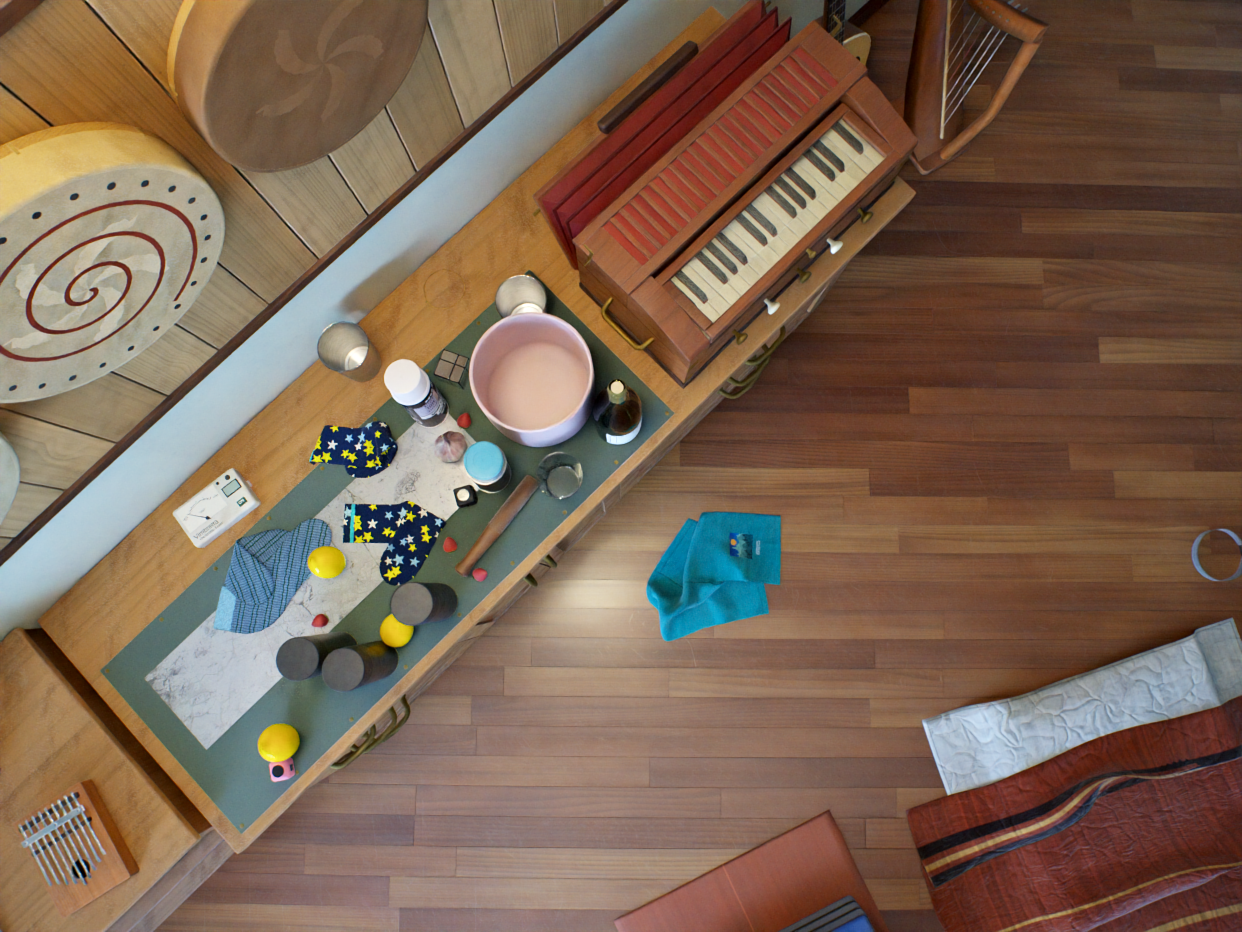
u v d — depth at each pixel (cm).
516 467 162.9
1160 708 229.5
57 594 157.8
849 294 251.9
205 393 145.0
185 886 219.8
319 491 161.9
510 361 164.0
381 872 227.9
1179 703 229.8
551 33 137.5
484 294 168.0
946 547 241.5
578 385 163.9
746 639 237.4
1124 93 262.0
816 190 154.1
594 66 160.9
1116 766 224.9
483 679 235.4
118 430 130.1
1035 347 250.0
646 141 151.6
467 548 160.6
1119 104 261.4
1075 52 263.8
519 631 237.3
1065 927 218.8
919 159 254.5
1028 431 246.4
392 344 166.4
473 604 159.2
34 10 72.6
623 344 166.8
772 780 232.1
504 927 226.1
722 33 153.6
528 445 158.9
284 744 149.3
